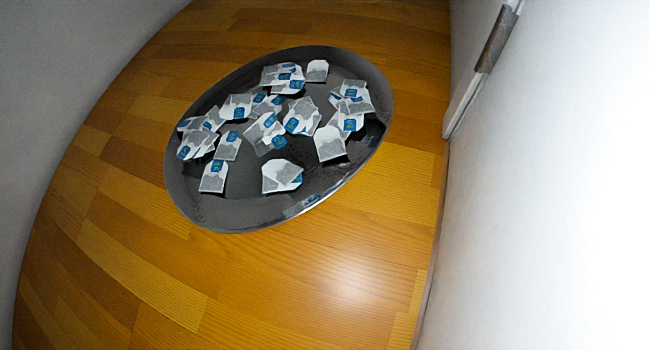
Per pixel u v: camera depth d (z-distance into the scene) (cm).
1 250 21.5
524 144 17.8
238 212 37.3
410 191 40.2
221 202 38.3
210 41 59.7
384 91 47.2
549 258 11.6
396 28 61.0
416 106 48.3
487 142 26.1
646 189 5.8
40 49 27.6
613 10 7.4
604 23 8.4
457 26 52.6
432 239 36.6
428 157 43.1
